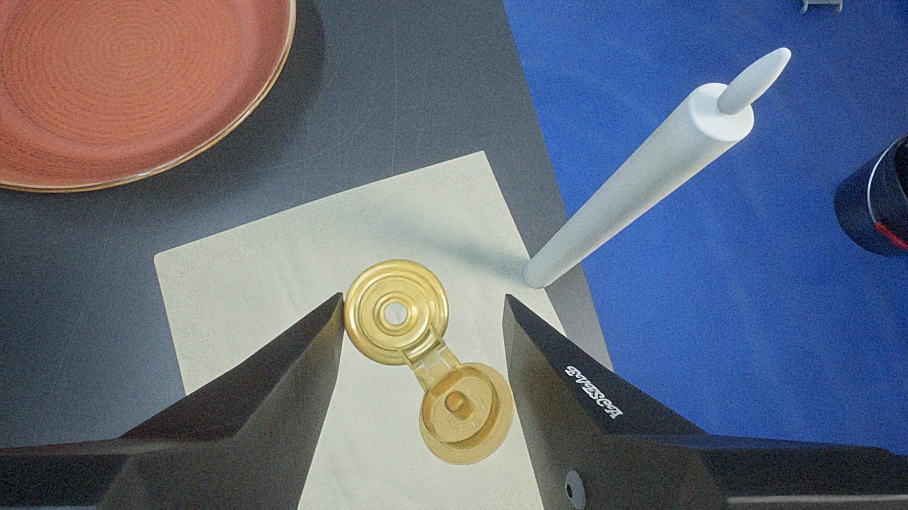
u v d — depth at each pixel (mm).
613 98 1443
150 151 343
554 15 1518
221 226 351
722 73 1510
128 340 322
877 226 1237
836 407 1219
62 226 341
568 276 364
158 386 315
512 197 380
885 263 1358
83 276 332
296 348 94
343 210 363
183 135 351
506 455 321
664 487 57
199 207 354
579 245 254
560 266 292
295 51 402
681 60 1510
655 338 1231
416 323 119
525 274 351
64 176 317
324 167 373
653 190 182
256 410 75
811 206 1392
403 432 319
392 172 377
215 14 393
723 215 1357
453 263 358
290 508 93
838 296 1314
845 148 1466
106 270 334
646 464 61
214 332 328
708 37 1549
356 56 406
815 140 1465
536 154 393
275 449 83
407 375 331
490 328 346
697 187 1377
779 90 1510
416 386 329
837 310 1301
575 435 81
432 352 120
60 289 328
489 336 344
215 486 65
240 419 72
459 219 369
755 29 1578
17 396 306
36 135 343
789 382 1228
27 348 315
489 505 311
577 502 79
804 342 1264
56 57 369
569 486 81
